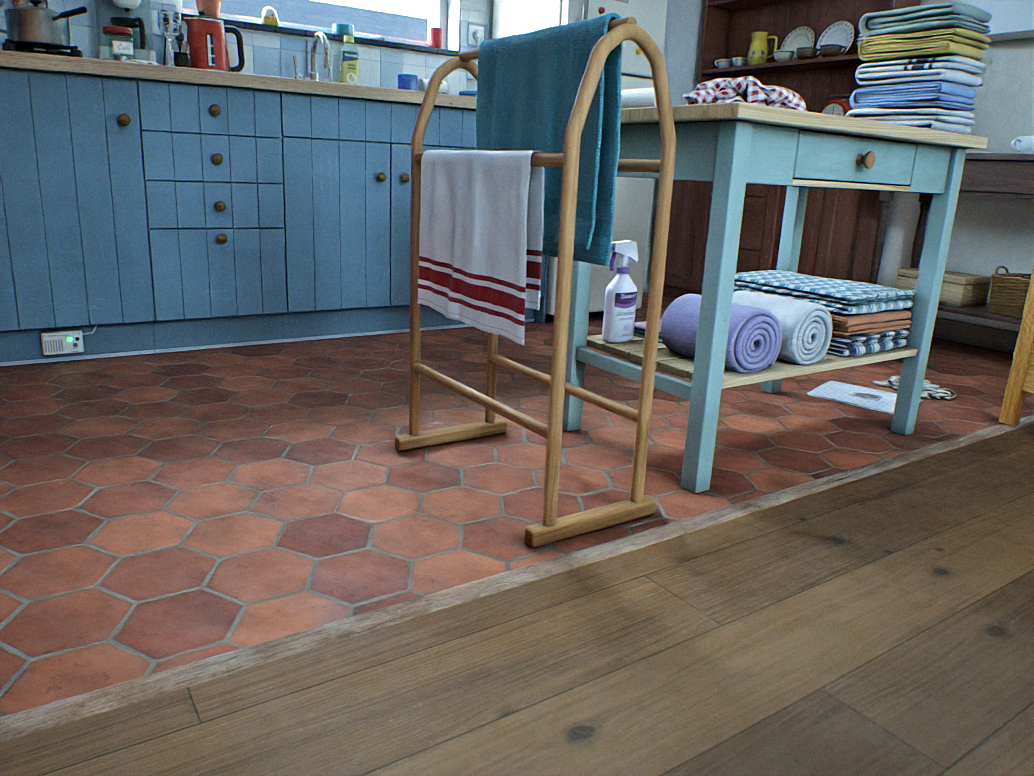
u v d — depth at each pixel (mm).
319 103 2602
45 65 2114
